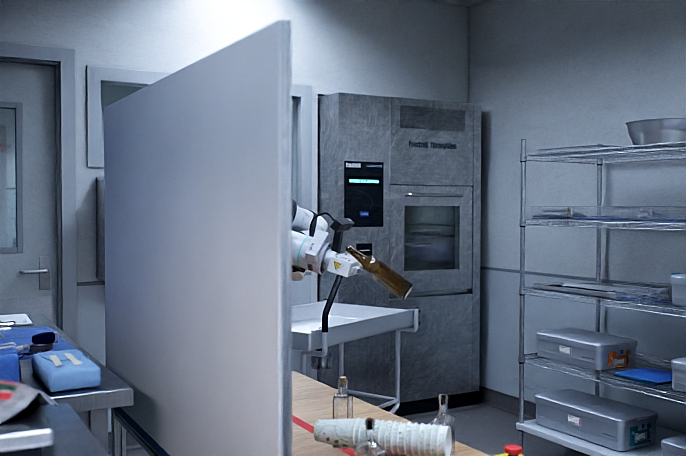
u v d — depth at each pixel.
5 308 3.948
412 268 5.669
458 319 5.031
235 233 1.527
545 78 4.694
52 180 4.048
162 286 1.979
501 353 5.073
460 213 5.017
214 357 1.642
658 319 4.001
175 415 1.893
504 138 5.025
